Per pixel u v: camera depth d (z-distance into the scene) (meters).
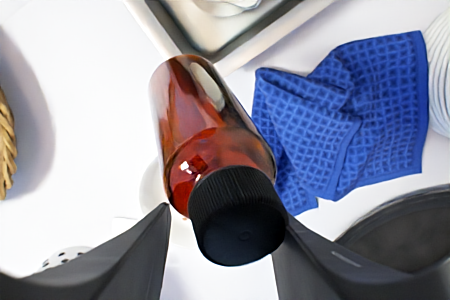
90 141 0.388
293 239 0.105
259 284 0.443
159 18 0.302
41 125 0.382
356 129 0.367
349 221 0.420
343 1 0.351
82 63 0.364
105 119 0.381
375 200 0.413
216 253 0.114
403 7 0.353
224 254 0.115
